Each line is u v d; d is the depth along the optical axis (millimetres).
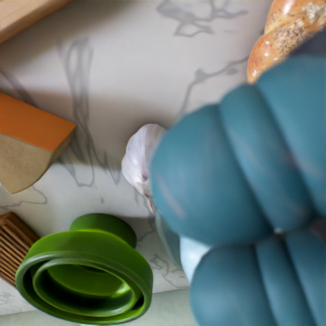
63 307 229
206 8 137
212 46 148
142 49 151
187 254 180
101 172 209
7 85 169
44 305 228
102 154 198
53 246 180
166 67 156
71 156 201
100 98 171
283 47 122
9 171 157
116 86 165
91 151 197
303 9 115
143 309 213
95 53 154
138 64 156
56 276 236
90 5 139
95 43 150
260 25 140
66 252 173
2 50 156
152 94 167
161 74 159
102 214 237
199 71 157
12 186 165
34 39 151
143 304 223
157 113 175
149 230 250
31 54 156
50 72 162
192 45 148
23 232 248
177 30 144
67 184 219
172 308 302
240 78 158
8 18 128
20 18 128
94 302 242
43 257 175
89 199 229
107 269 185
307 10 115
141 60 155
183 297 308
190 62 154
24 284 209
